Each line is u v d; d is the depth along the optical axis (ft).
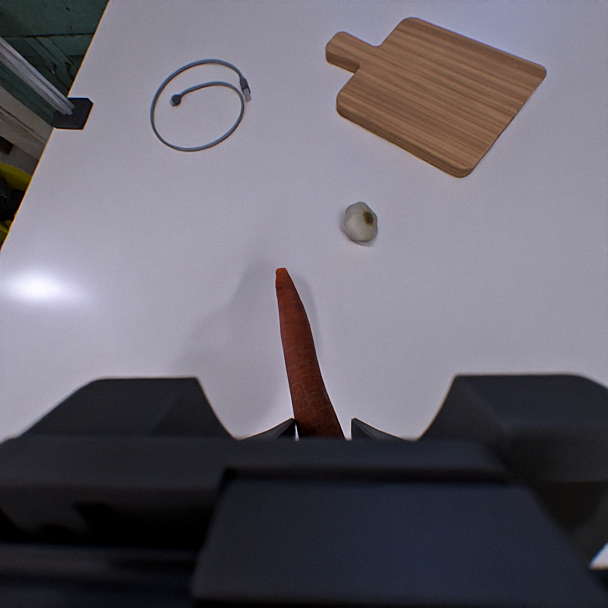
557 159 0.996
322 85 1.237
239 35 1.393
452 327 0.916
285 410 0.934
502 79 1.039
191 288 1.097
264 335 1.006
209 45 1.408
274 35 1.356
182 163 1.253
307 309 1.005
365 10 1.304
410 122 1.056
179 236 1.163
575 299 0.880
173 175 1.245
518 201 0.981
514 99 1.012
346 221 0.937
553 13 1.143
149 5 1.559
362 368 0.928
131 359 1.064
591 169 0.969
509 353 0.872
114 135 1.360
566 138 1.009
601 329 0.850
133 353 1.068
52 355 1.121
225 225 1.142
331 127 1.177
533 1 1.172
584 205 0.944
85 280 1.183
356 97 1.121
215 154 1.237
